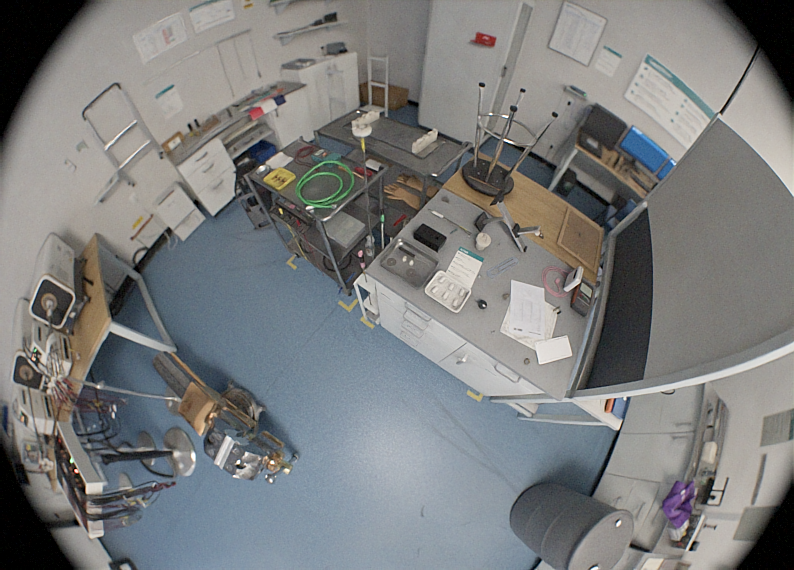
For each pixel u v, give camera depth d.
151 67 0.720
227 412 1.083
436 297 0.828
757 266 0.152
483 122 2.176
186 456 1.095
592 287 0.857
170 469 1.037
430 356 1.434
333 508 1.144
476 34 1.386
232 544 0.876
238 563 0.799
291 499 1.137
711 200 0.336
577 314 0.835
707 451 0.496
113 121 0.725
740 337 0.175
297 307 1.694
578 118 1.857
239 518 0.999
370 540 1.059
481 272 0.882
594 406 0.684
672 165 1.352
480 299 0.836
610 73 1.262
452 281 0.853
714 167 0.313
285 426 1.348
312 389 1.469
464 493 1.232
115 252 1.333
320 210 1.001
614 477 1.042
